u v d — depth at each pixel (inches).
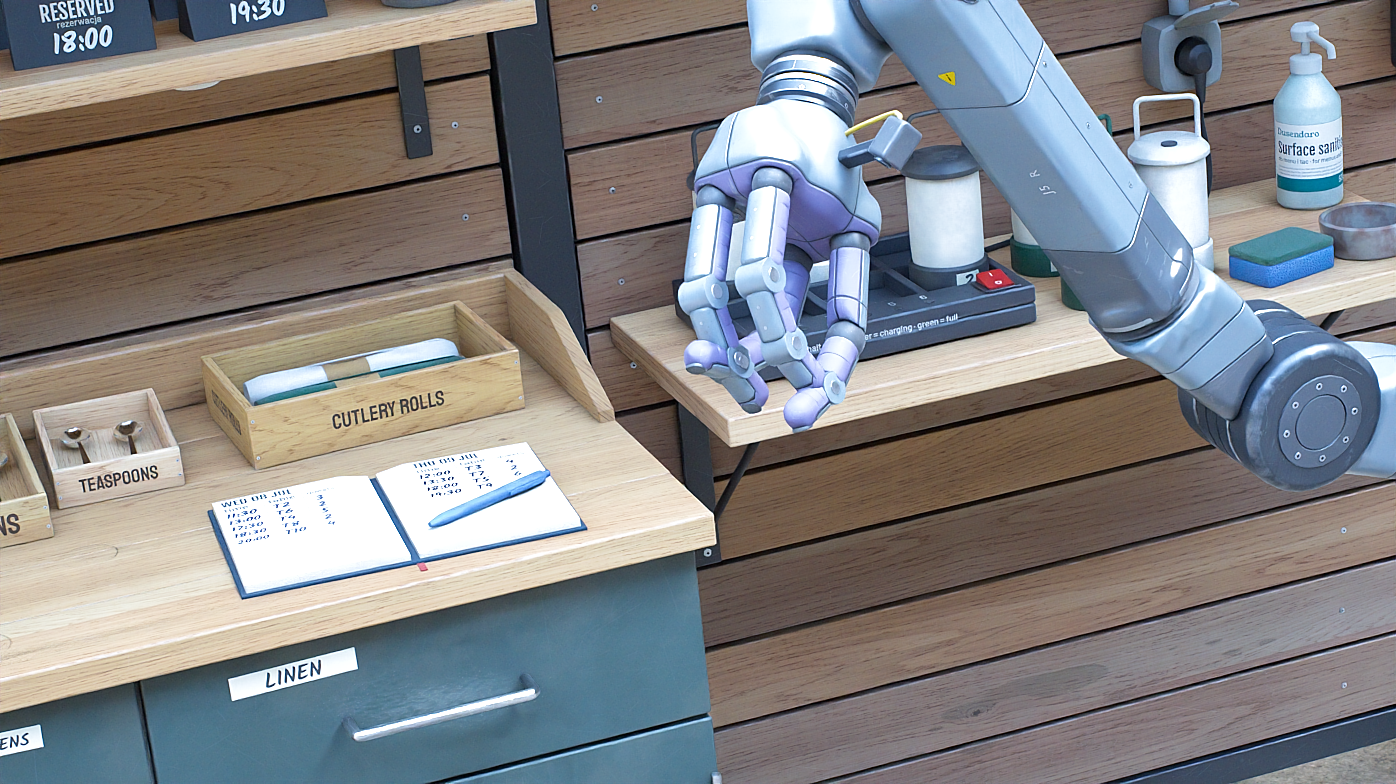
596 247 130.99
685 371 124.82
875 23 74.31
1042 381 140.26
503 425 118.82
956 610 142.19
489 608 107.74
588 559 107.53
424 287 126.51
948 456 139.71
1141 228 78.50
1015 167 76.74
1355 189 143.07
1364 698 151.69
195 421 122.56
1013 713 144.89
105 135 122.41
